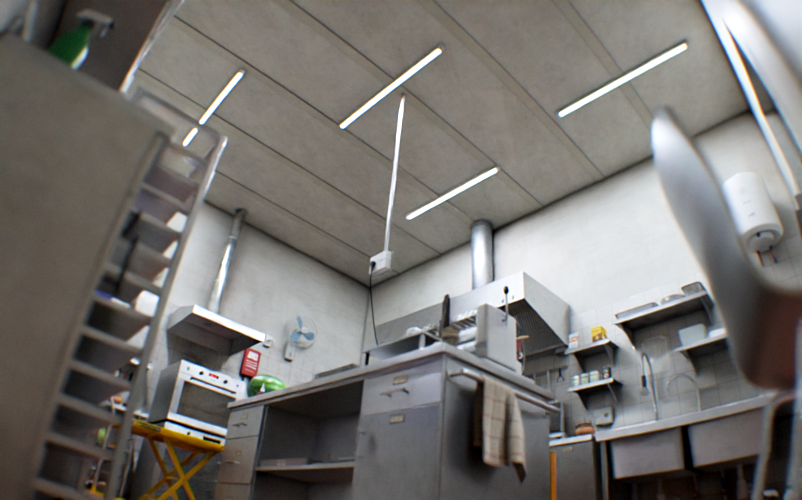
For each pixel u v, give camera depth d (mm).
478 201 5040
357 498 1802
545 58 3502
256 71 3830
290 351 5493
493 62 3582
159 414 3900
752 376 796
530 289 3854
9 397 622
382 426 1882
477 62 3613
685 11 2947
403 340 2022
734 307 714
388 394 1913
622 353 3676
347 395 2338
